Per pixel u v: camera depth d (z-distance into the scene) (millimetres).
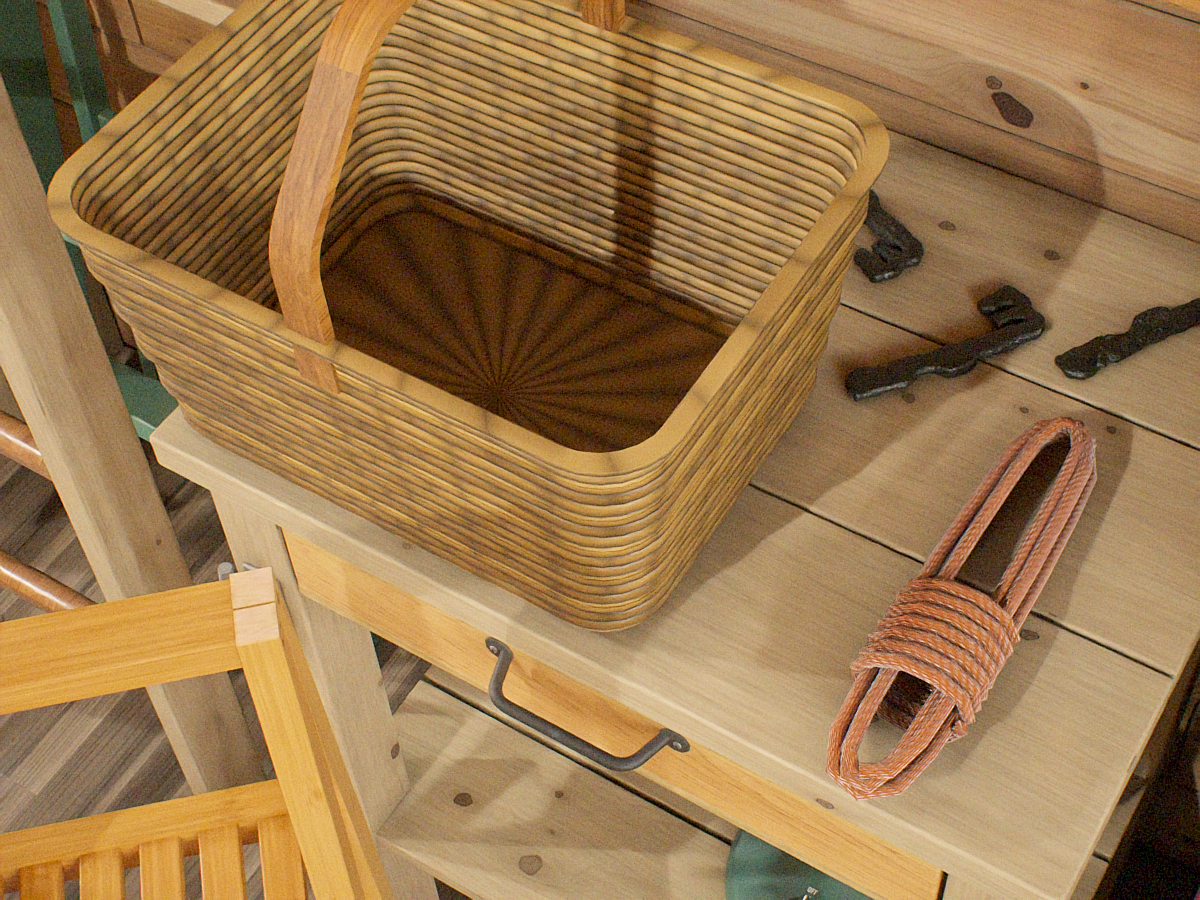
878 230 1299
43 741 2007
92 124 1859
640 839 1624
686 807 1641
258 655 826
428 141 1290
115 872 1023
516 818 1642
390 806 1643
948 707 1017
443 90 1250
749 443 1107
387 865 1692
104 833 1032
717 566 1138
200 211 1173
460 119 1259
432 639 1261
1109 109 1253
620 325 1254
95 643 824
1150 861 1863
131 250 1033
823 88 1090
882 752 1054
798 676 1088
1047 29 1235
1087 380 1216
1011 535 1143
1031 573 1076
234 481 1198
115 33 1863
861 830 1112
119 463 1488
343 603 1302
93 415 1434
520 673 1222
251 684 837
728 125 1132
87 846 1027
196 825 1032
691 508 1046
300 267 942
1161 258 1280
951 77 1308
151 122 1112
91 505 1478
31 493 2219
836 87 1377
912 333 1253
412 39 1236
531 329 1255
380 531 1167
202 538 2166
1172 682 1075
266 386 1069
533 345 1246
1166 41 1191
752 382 1037
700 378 957
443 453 1010
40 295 1325
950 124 1341
